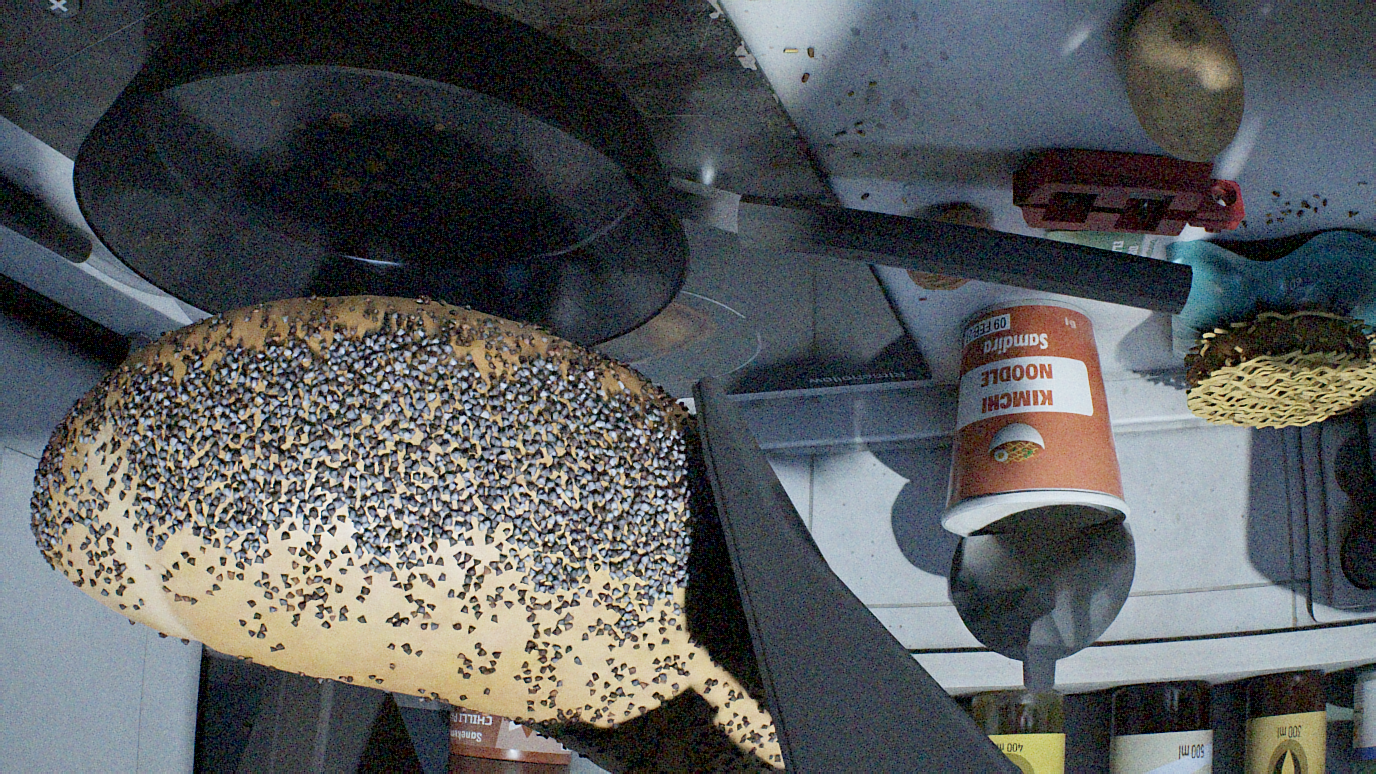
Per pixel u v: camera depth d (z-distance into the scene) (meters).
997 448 0.499
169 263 0.429
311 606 0.120
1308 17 0.288
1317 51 0.304
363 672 0.129
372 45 0.286
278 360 0.121
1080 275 0.338
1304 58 0.309
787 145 0.396
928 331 0.571
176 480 0.112
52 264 0.580
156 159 0.398
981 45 0.334
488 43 0.307
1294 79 0.321
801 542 0.119
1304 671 0.555
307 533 0.116
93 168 0.346
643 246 0.435
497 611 0.127
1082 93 0.352
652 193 0.342
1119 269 0.333
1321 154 0.363
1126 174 0.380
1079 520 0.550
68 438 0.121
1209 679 0.586
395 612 0.122
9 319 0.600
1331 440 0.540
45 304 0.630
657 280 0.429
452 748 0.745
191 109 0.369
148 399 0.117
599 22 0.330
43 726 0.577
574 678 0.136
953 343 0.585
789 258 0.488
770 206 0.356
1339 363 0.427
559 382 0.134
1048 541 0.531
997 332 0.523
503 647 0.130
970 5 0.315
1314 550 0.536
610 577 0.132
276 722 0.139
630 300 0.451
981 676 0.596
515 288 0.493
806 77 0.359
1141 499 0.595
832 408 0.678
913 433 0.653
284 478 0.115
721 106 0.374
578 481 0.128
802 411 0.685
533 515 0.126
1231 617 0.552
